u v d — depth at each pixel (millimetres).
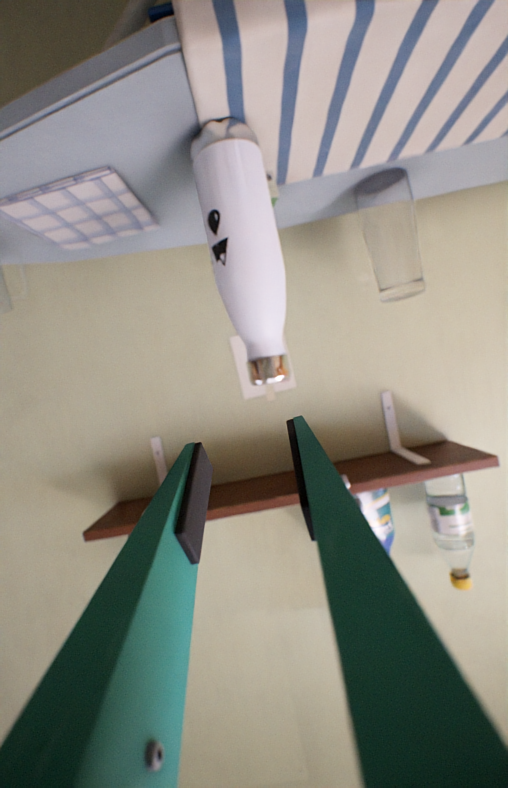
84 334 701
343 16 260
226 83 302
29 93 299
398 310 669
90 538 564
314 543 692
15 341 709
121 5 676
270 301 345
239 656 707
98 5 678
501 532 673
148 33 266
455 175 557
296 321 680
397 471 551
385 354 673
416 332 669
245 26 259
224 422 693
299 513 692
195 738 718
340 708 701
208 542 703
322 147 419
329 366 679
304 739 706
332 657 698
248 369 368
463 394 668
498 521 673
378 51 300
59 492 715
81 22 681
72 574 719
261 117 351
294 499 546
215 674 711
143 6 369
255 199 338
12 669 733
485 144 482
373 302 671
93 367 702
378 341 673
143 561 62
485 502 673
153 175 411
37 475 716
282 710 707
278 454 690
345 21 264
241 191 334
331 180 501
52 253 551
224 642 708
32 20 685
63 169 369
